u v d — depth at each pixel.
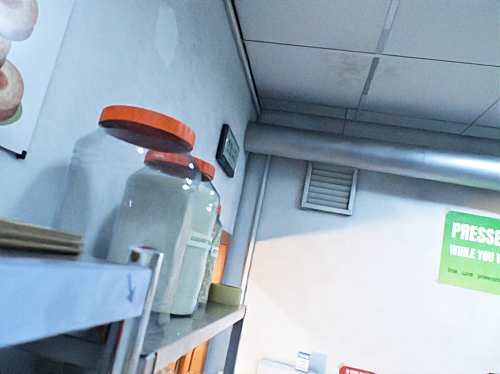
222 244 2.372
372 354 2.258
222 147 1.822
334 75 2.066
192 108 1.415
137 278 0.385
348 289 2.350
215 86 1.639
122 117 0.574
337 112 2.503
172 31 1.146
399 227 2.384
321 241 2.432
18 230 0.312
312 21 1.670
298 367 2.222
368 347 2.268
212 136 1.717
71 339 0.464
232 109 1.980
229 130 1.870
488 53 1.640
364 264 2.368
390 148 2.236
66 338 0.466
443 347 2.215
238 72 1.974
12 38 0.588
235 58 1.874
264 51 1.977
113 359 0.405
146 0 0.971
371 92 2.161
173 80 1.211
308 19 1.663
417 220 2.378
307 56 1.942
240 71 2.010
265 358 2.334
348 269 2.374
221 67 1.677
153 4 1.009
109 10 0.829
